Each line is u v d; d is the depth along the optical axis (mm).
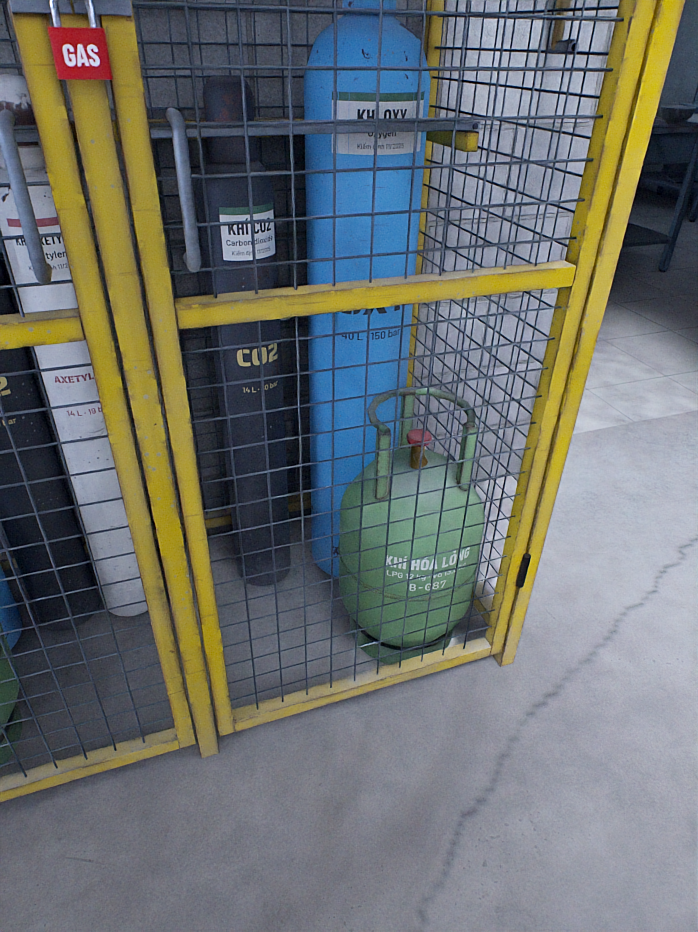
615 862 1069
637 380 2608
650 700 1335
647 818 1131
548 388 999
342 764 1206
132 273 690
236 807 1135
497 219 1521
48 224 998
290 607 1536
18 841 1081
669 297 3475
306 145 1112
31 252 603
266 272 1161
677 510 1882
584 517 1847
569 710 1312
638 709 1316
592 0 1322
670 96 5632
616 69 761
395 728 1271
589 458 2111
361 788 1168
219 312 749
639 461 2101
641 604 1564
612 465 2078
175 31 1112
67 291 1062
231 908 1003
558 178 1517
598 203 844
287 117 1197
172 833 1096
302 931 979
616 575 1648
